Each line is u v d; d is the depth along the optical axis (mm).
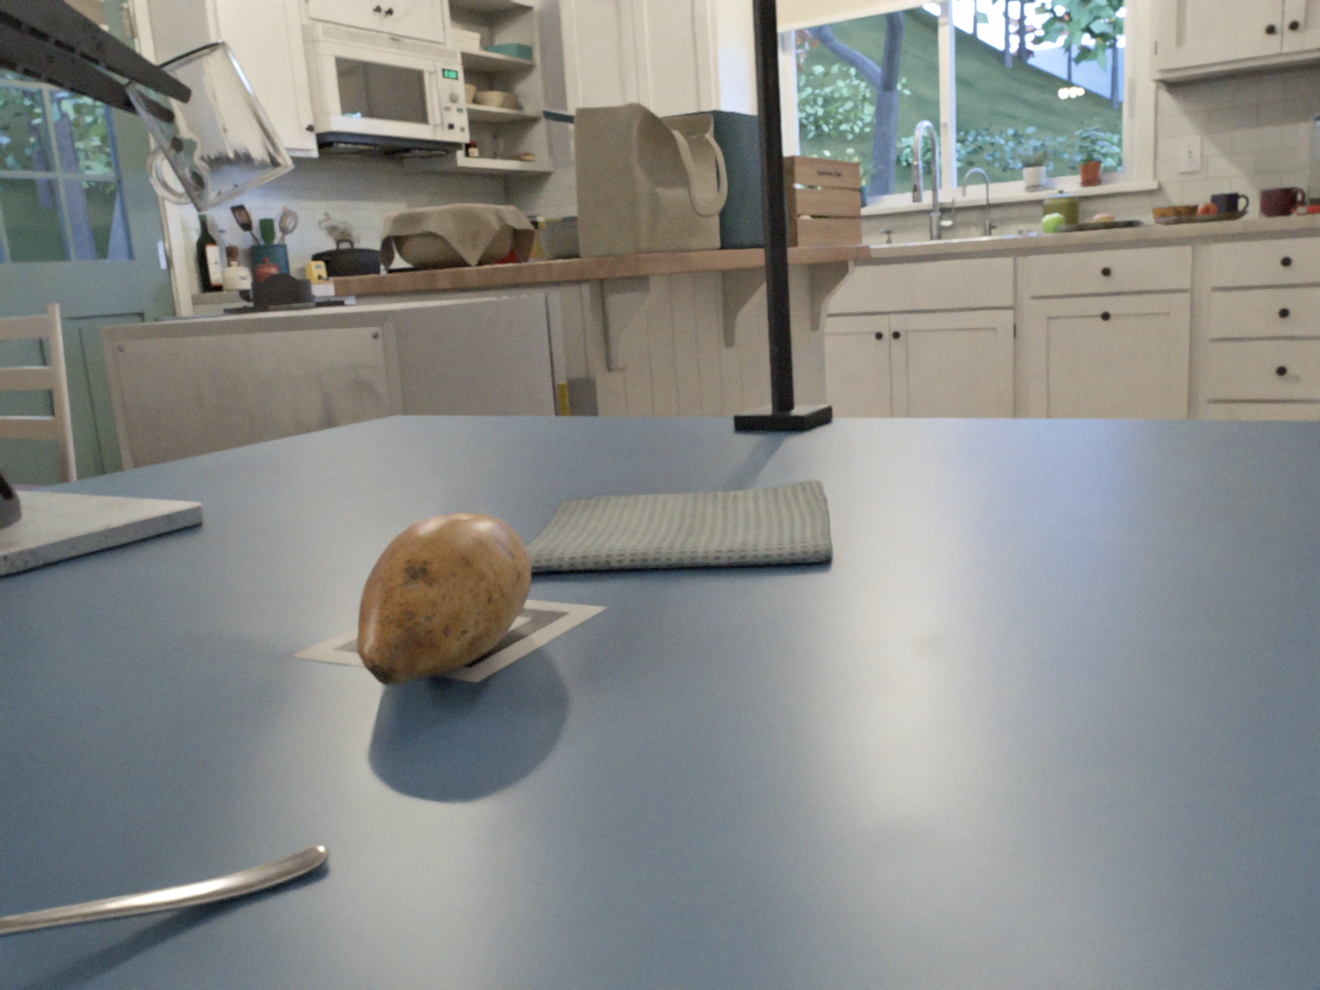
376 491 717
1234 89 3804
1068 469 635
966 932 211
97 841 271
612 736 312
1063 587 418
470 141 4891
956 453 710
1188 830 242
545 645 393
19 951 226
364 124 4194
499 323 1601
